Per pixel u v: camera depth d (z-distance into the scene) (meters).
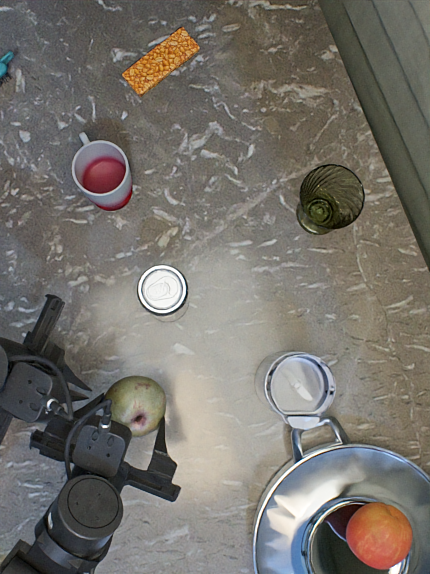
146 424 0.840
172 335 1.080
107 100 1.108
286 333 1.087
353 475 1.013
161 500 1.059
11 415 0.760
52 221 1.089
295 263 1.097
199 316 1.084
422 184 1.253
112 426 0.711
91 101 1.107
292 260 1.097
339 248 1.101
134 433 0.842
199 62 1.119
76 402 1.066
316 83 1.123
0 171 1.092
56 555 0.652
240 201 1.102
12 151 1.096
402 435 1.080
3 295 1.076
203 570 1.052
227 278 1.091
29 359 0.679
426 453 1.079
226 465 1.067
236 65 1.121
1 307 1.075
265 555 1.000
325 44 1.129
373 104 1.312
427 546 1.009
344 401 1.081
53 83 1.107
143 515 1.056
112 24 1.119
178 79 1.115
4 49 1.109
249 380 1.079
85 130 1.103
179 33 1.107
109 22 1.119
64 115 1.104
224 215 1.099
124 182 0.966
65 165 1.097
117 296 1.082
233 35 1.125
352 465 1.015
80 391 1.068
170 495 0.779
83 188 0.963
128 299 1.083
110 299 1.082
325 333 1.089
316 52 1.127
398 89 1.184
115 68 1.113
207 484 1.063
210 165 1.105
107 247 1.088
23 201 1.090
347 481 1.012
